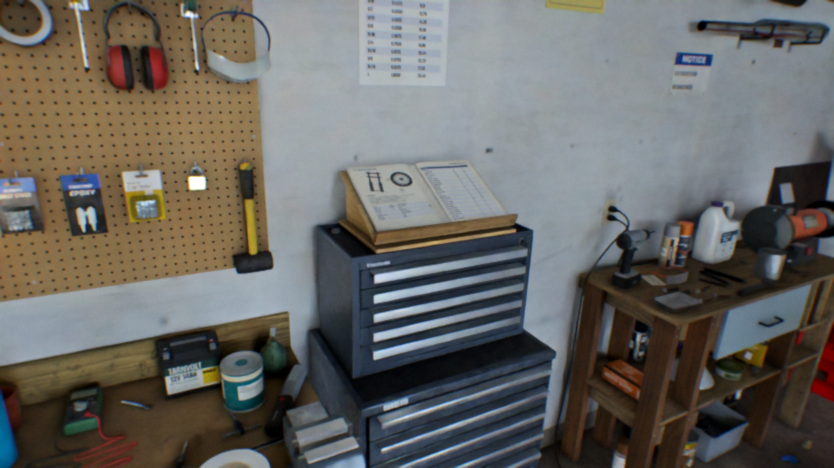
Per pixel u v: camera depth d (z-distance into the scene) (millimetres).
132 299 1380
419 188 1491
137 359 1415
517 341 1611
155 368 1447
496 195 1876
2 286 1211
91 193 1187
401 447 1327
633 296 1965
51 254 1239
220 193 1385
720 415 2624
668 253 2239
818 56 2611
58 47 1126
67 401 1291
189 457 1162
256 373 1306
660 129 2199
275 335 1596
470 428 1479
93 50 1157
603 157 2084
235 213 1420
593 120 1994
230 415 1291
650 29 1993
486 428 1502
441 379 1401
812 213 2383
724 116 2387
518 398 1516
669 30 2044
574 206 2090
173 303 1436
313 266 1608
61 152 1187
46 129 1160
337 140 1521
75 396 1303
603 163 2094
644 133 2158
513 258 1540
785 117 2637
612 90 1994
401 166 1543
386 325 1381
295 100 1427
